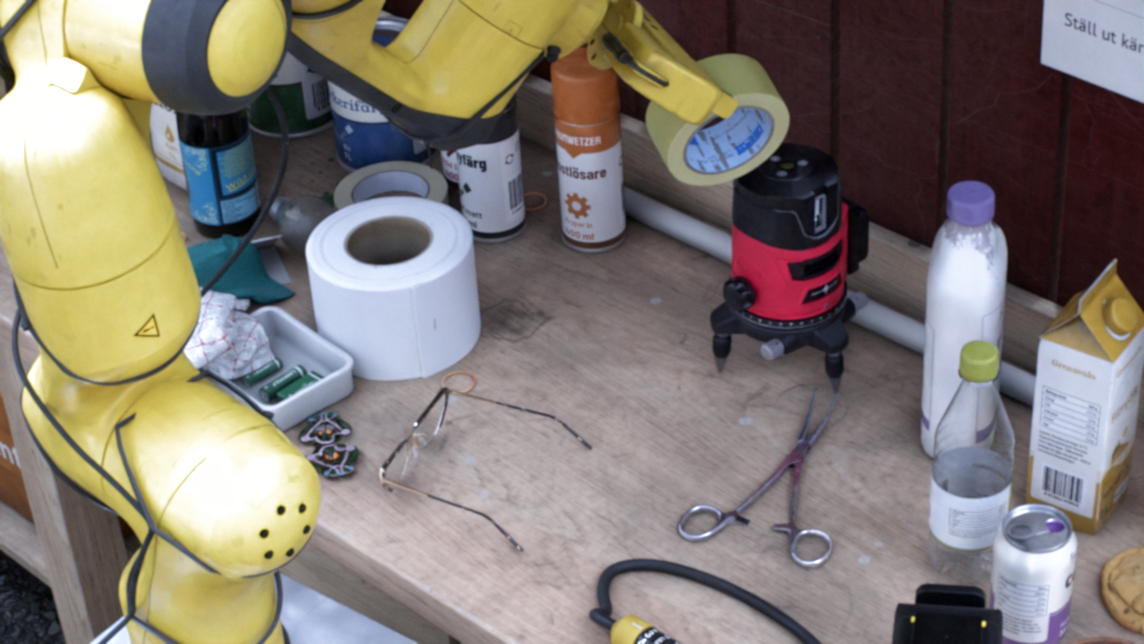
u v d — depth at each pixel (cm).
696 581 194.7
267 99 252.6
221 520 150.5
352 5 155.8
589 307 226.9
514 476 207.2
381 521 203.3
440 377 219.4
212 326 214.8
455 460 209.5
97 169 139.9
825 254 206.4
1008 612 182.7
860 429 209.7
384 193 245.3
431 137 175.3
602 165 228.6
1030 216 208.9
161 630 163.2
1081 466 192.7
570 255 234.2
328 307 217.1
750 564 196.2
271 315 223.9
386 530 202.3
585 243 233.9
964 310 194.8
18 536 302.4
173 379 158.0
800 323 208.9
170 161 246.8
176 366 159.3
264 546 152.0
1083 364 187.0
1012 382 210.5
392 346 216.9
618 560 197.6
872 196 222.2
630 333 223.2
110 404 156.2
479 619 192.8
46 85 140.8
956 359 198.1
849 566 195.3
